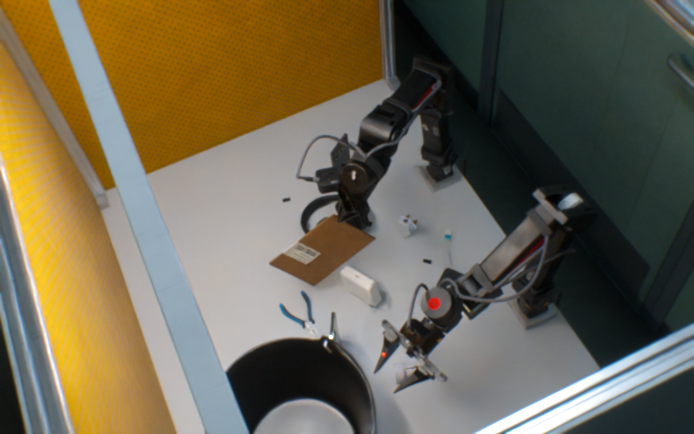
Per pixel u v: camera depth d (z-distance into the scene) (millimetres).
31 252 1081
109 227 2087
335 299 1903
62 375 964
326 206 2060
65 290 1202
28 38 1704
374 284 1816
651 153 2224
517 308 1827
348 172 1524
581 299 2733
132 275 1996
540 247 1622
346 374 1618
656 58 2030
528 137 2903
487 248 1944
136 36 1820
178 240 2043
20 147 1338
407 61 3450
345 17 2054
